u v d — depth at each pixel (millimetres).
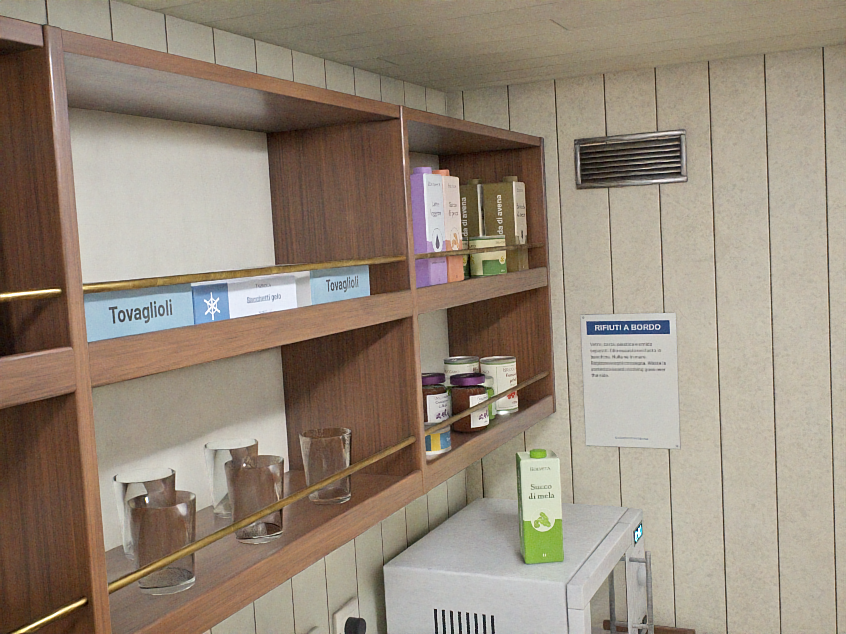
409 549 1933
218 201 1459
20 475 903
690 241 2081
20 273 880
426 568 1816
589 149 2143
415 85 2122
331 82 1791
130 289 973
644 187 2111
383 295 1414
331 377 1570
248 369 1521
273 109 1308
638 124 2103
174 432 1358
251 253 1534
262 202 1564
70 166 864
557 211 2195
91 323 922
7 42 817
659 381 2134
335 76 1805
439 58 1833
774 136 1993
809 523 2036
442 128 1653
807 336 2003
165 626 969
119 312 957
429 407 1862
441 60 1857
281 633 1609
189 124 1400
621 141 2121
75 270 867
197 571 1134
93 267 1222
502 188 2051
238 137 1508
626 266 2143
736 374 2068
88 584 881
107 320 942
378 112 1416
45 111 850
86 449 875
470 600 1779
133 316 976
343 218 1534
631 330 2149
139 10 1323
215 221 1451
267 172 1578
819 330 1993
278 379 1596
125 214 1276
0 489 916
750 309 2044
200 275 1041
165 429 1341
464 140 1884
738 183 2031
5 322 893
